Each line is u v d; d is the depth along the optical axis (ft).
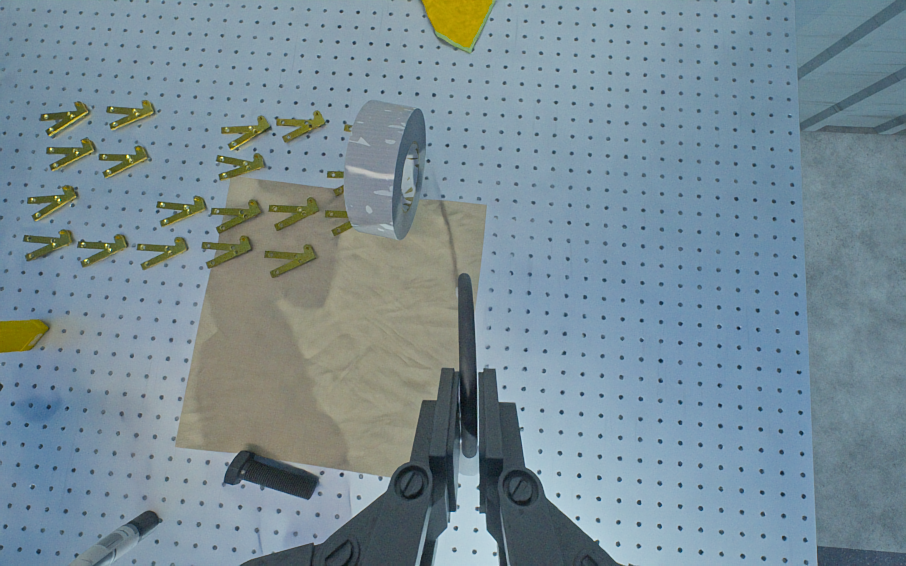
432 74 1.475
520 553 0.226
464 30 1.488
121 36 1.528
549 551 0.226
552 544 0.230
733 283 1.345
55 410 1.344
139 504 1.297
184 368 1.352
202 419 1.326
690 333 1.326
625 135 1.425
